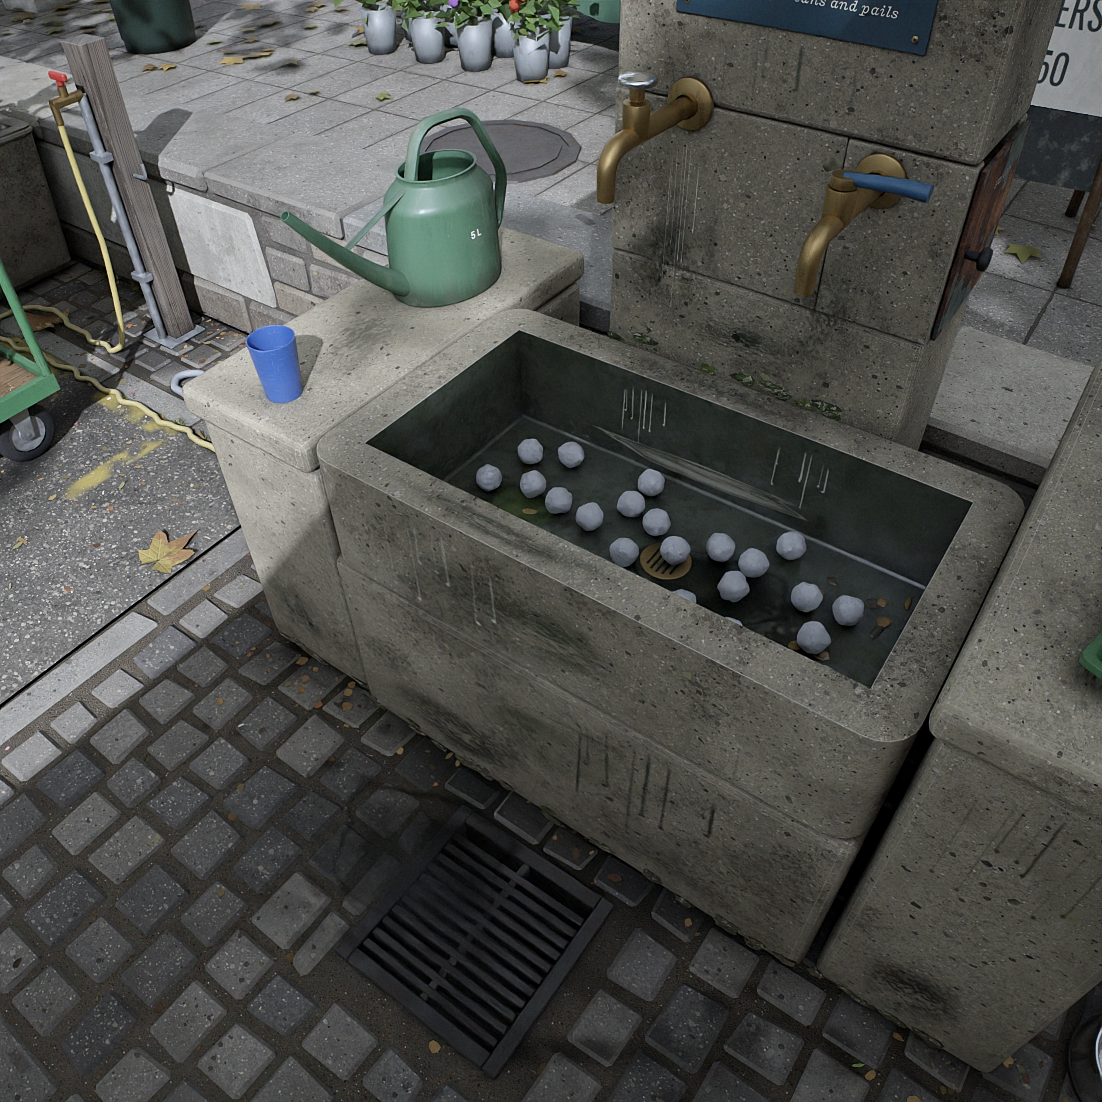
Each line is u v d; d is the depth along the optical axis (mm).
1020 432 1506
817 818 1083
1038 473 1470
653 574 1362
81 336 2741
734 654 1027
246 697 1754
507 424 1624
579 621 1138
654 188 1287
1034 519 1035
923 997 1211
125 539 2077
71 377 2565
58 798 1597
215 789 1617
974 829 949
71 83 2969
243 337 2696
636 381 1440
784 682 997
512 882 1482
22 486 2221
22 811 1579
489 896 1465
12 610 1924
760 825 1169
